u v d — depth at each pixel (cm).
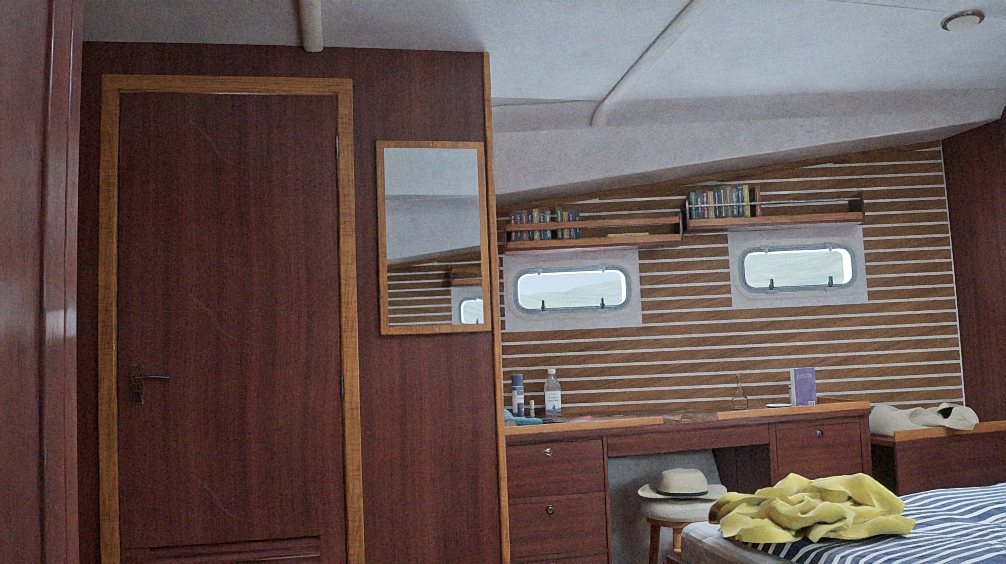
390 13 210.2
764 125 303.0
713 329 335.0
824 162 337.7
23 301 57.9
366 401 221.4
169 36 215.1
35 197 60.6
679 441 274.6
